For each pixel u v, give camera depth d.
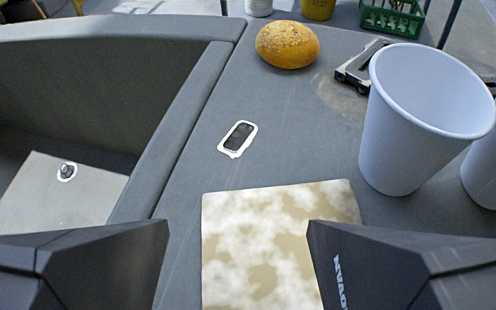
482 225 0.192
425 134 0.140
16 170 0.693
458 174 0.222
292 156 0.243
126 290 0.079
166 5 2.217
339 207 0.209
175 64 0.412
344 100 0.279
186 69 0.415
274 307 0.168
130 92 0.492
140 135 0.604
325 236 0.108
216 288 0.177
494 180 0.172
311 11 1.471
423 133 0.140
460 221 0.196
